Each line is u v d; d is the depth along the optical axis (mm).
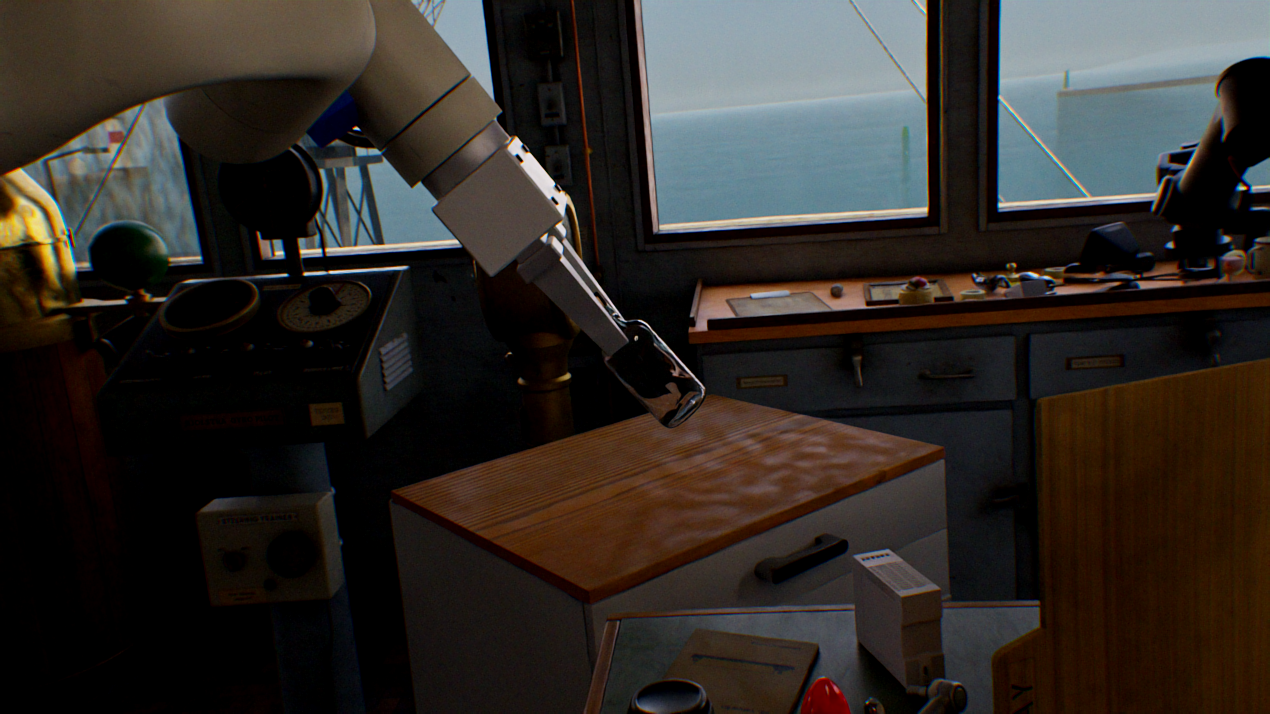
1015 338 2413
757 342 2461
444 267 3166
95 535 2887
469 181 643
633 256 3107
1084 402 779
